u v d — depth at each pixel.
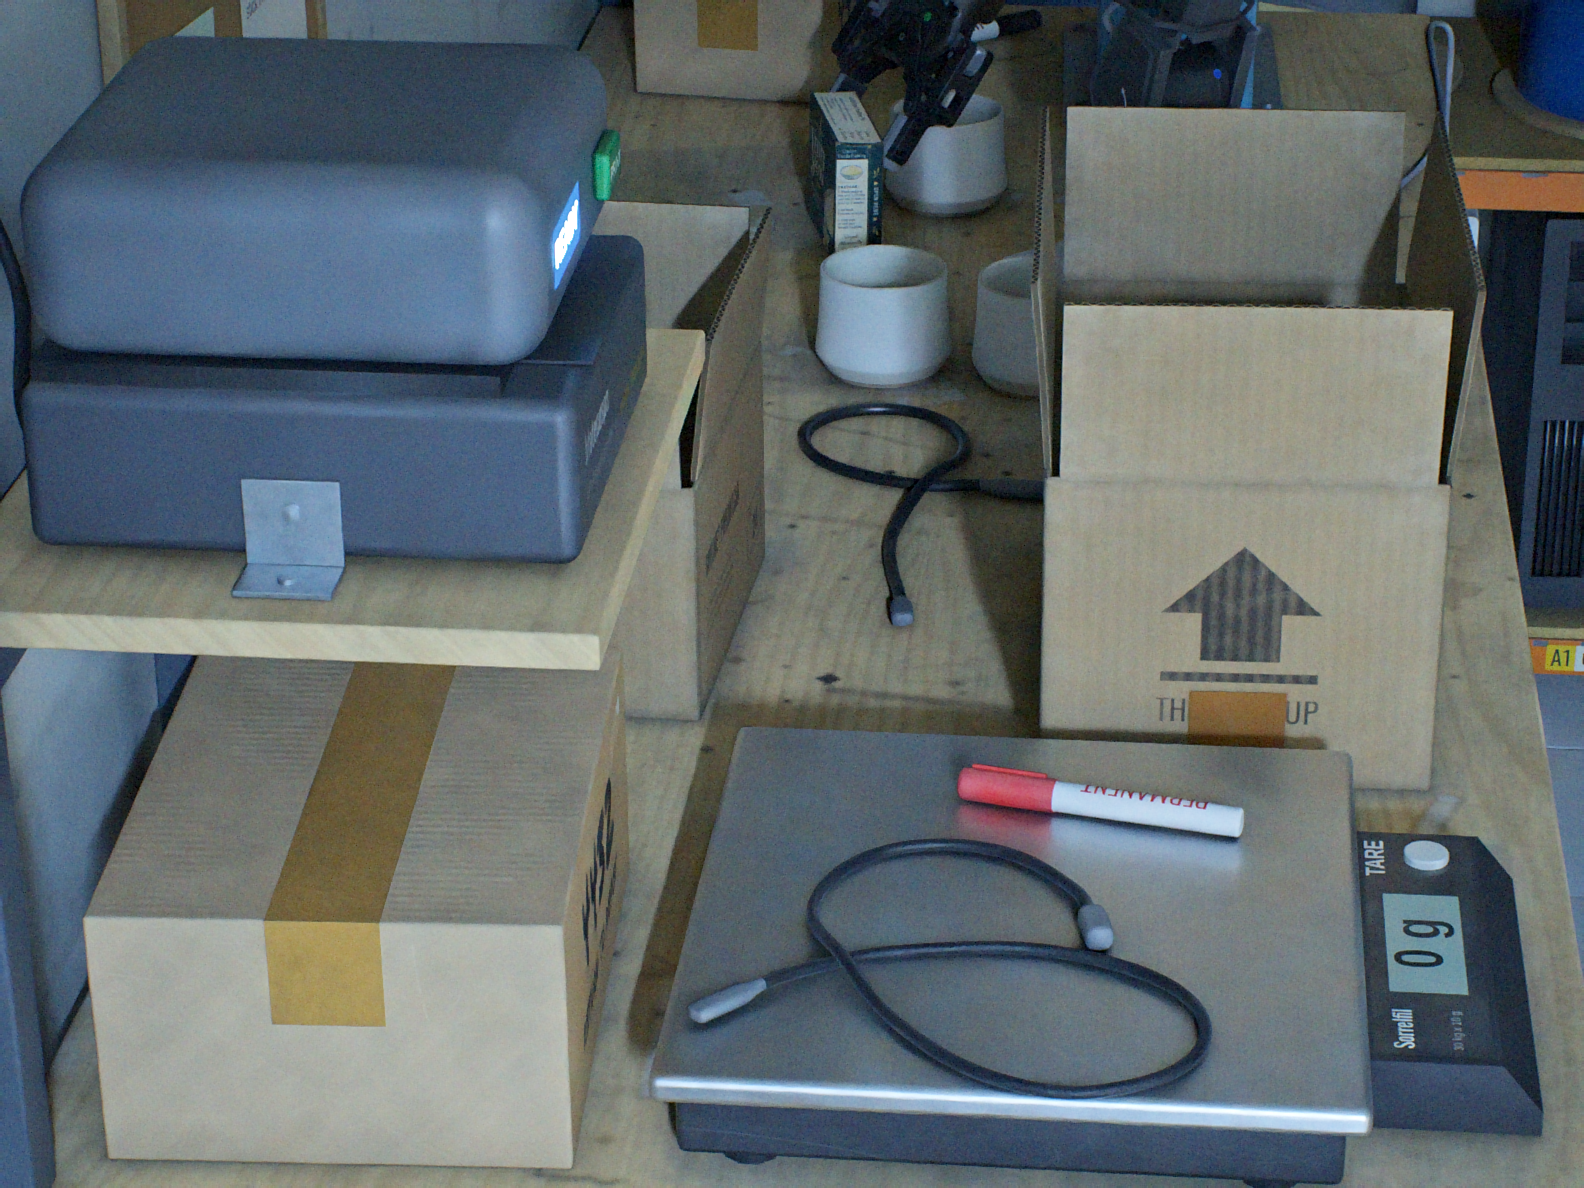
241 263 1.453
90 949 1.553
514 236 1.440
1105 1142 1.560
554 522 1.485
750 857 1.724
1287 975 1.627
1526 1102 1.589
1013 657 2.024
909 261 2.403
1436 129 1.999
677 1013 1.603
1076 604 1.851
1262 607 1.845
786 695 1.986
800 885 1.700
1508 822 1.855
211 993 1.559
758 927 1.667
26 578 1.500
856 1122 1.569
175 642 1.470
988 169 2.642
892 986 1.621
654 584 1.926
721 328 1.899
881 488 2.228
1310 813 1.757
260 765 1.665
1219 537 1.830
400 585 1.492
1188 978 1.625
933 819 1.755
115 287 1.463
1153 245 2.059
